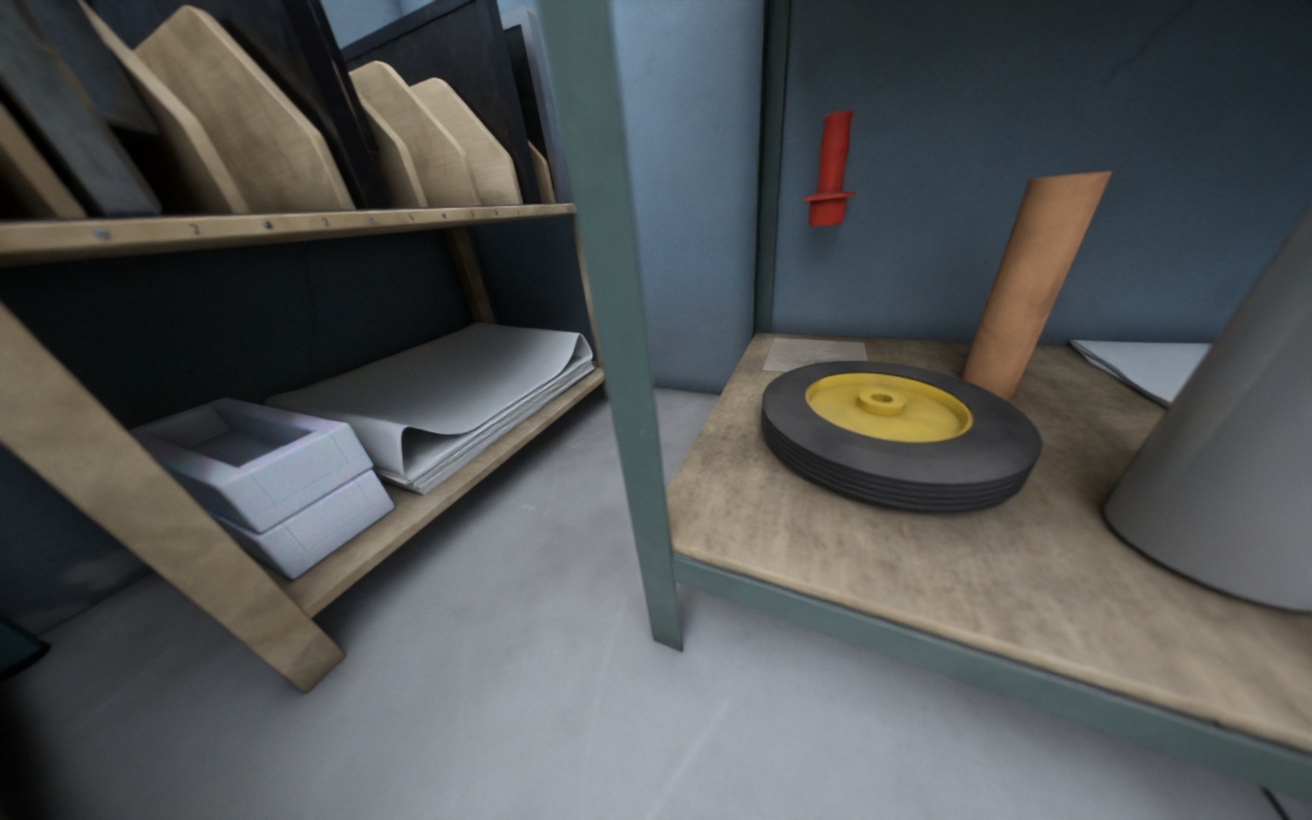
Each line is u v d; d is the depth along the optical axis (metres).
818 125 0.568
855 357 0.597
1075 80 0.448
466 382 0.754
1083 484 0.313
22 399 0.220
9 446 0.219
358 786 0.306
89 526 0.488
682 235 0.736
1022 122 0.482
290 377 0.659
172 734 0.352
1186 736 0.187
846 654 0.359
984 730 0.300
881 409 0.364
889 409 0.361
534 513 0.576
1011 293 0.393
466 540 0.539
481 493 0.633
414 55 0.560
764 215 0.652
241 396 0.605
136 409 0.511
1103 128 0.457
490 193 0.600
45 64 0.222
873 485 0.298
